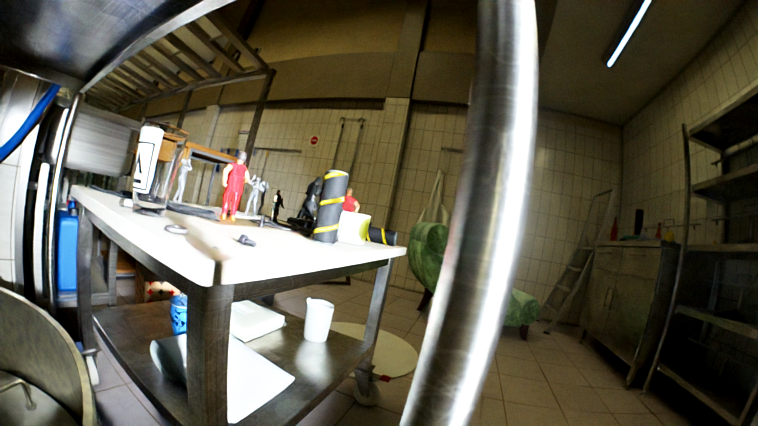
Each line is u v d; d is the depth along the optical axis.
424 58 3.154
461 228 0.081
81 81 0.350
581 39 1.496
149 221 0.320
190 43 1.925
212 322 0.261
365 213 3.215
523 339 1.891
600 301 1.666
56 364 0.210
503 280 0.076
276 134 3.925
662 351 0.904
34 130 0.335
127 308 0.620
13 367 0.162
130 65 2.275
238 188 0.592
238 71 2.207
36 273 0.420
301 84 3.741
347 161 3.490
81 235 0.463
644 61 1.332
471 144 0.084
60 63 0.255
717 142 0.805
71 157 0.500
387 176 3.162
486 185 0.078
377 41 3.507
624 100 1.937
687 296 0.926
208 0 0.164
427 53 3.146
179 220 0.407
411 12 3.223
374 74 3.362
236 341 0.604
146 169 0.340
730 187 0.669
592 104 2.265
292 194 3.729
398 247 0.901
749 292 0.511
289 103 3.902
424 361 0.084
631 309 1.218
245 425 0.390
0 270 0.264
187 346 0.263
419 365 0.086
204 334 0.253
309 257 0.380
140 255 0.319
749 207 0.584
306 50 3.914
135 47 0.226
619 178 2.392
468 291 0.077
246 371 0.516
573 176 2.592
